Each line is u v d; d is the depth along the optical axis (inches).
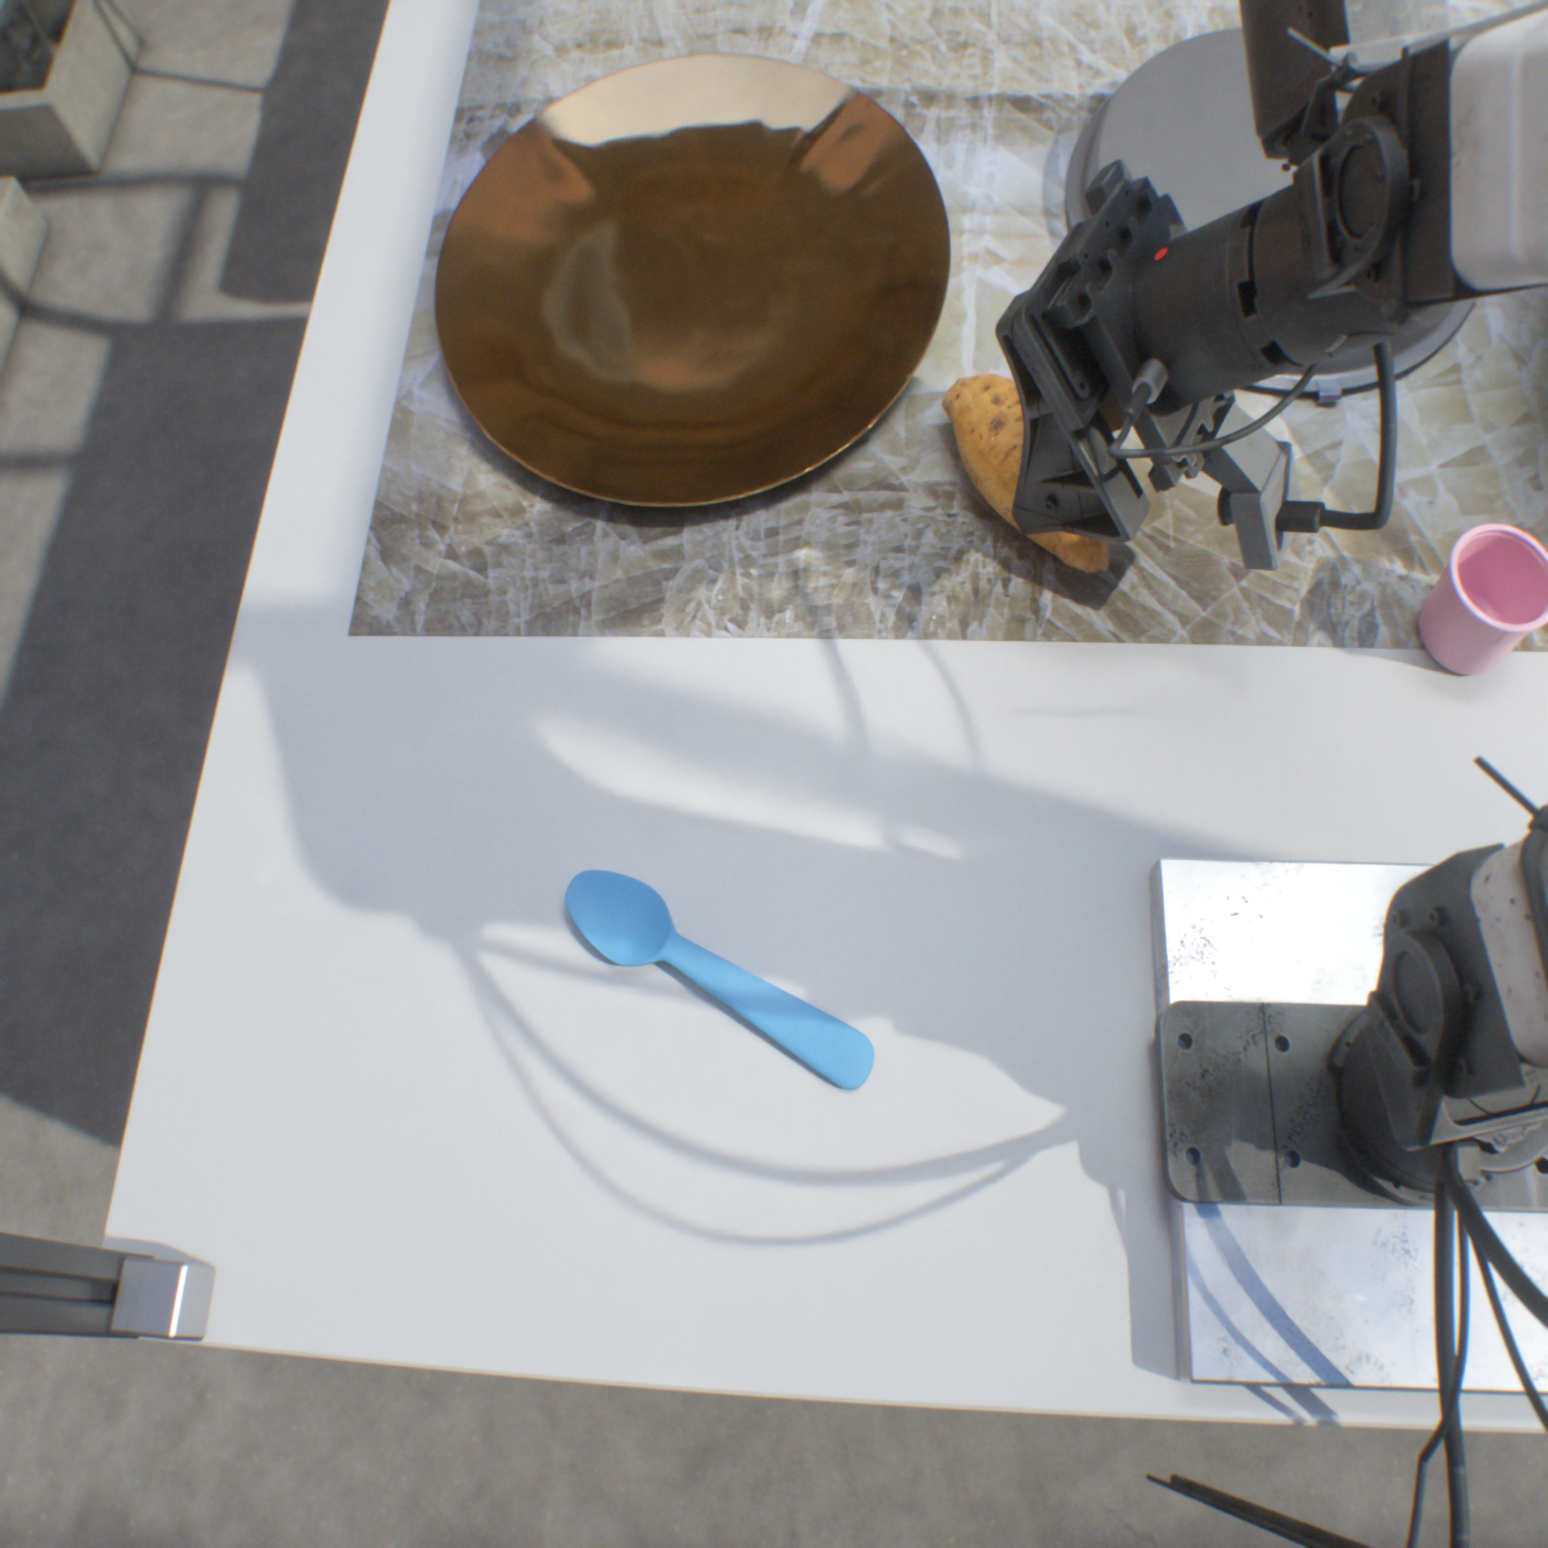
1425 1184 16.58
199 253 71.45
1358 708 21.30
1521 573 20.66
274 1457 46.98
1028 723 21.74
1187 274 16.95
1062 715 21.74
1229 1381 17.02
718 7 29.37
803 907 20.87
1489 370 23.64
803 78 27.47
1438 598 20.79
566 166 27.41
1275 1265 17.51
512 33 29.69
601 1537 45.06
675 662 22.79
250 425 66.13
